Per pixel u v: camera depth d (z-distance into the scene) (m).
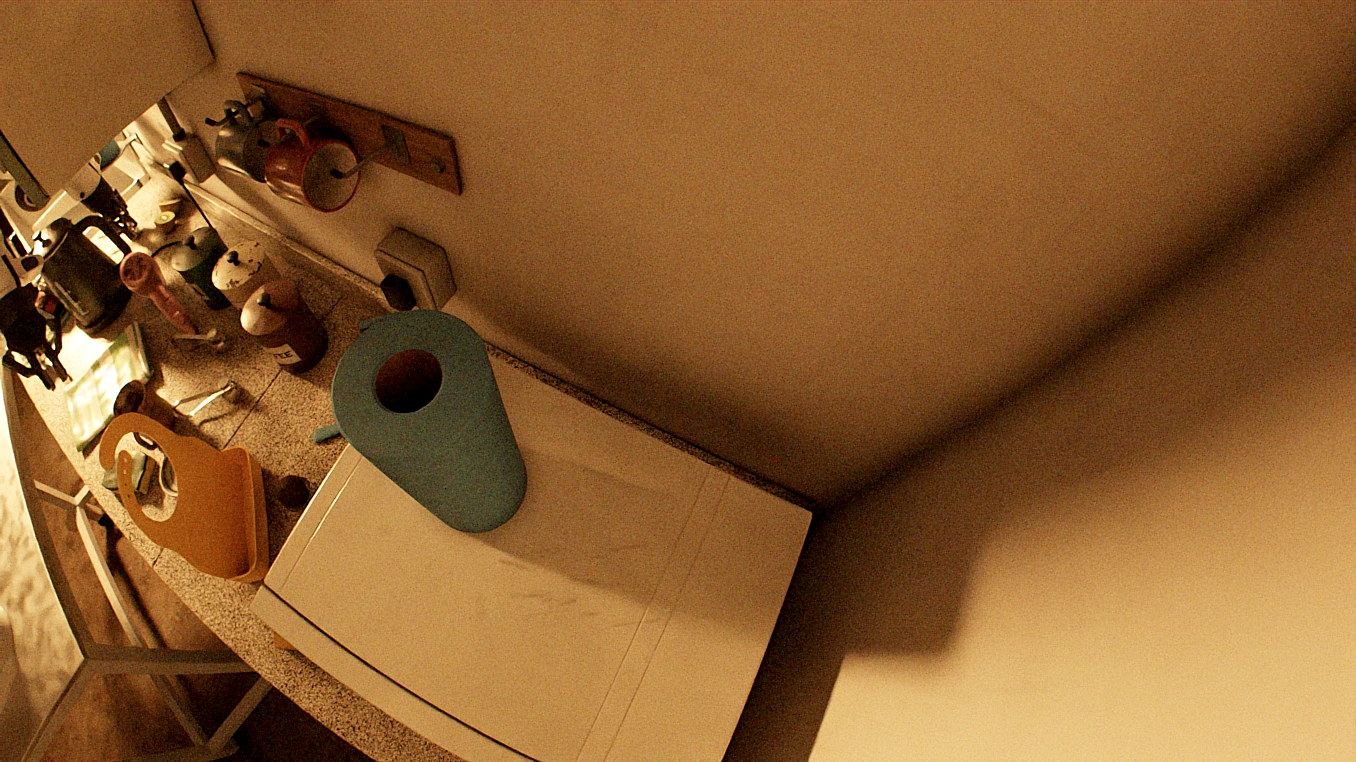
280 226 0.718
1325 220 0.122
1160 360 0.230
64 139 0.242
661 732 0.375
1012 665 0.247
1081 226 0.246
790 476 0.689
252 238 0.778
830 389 0.491
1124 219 0.227
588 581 0.424
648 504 0.468
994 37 0.190
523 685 0.370
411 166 0.439
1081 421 0.287
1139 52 0.155
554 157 0.379
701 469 0.495
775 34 0.239
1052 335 0.320
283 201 0.633
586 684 0.382
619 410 0.723
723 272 0.419
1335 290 0.115
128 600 1.006
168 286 0.694
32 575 0.367
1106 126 0.194
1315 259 0.128
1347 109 0.097
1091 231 0.245
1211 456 0.172
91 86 0.246
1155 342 0.238
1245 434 0.155
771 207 0.344
